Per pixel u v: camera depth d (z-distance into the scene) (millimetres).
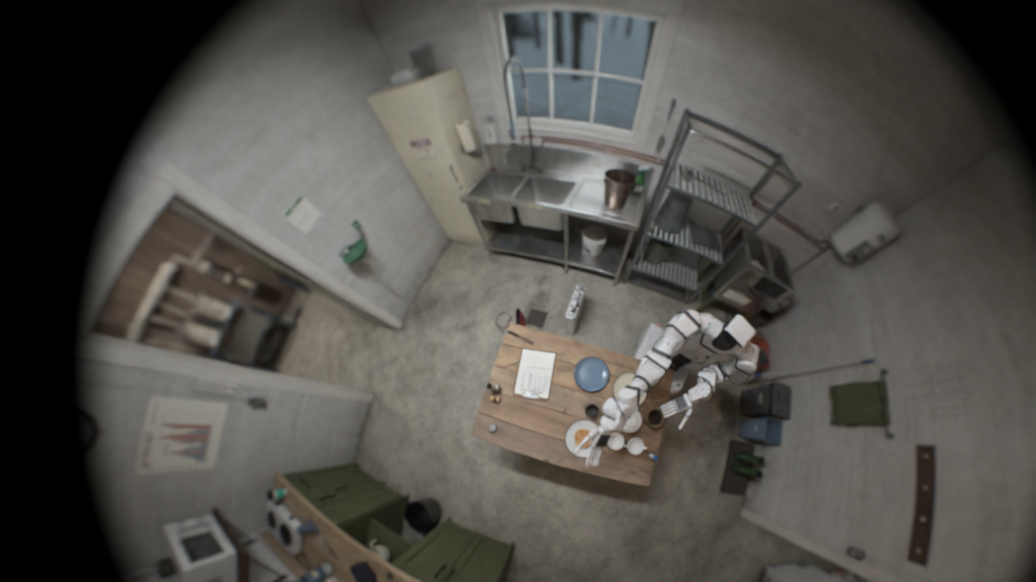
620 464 1150
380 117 754
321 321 1990
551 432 1171
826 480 1031
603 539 1681
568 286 2253
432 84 642
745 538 1697
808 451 1282
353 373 1871
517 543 1625
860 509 707
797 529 1094
